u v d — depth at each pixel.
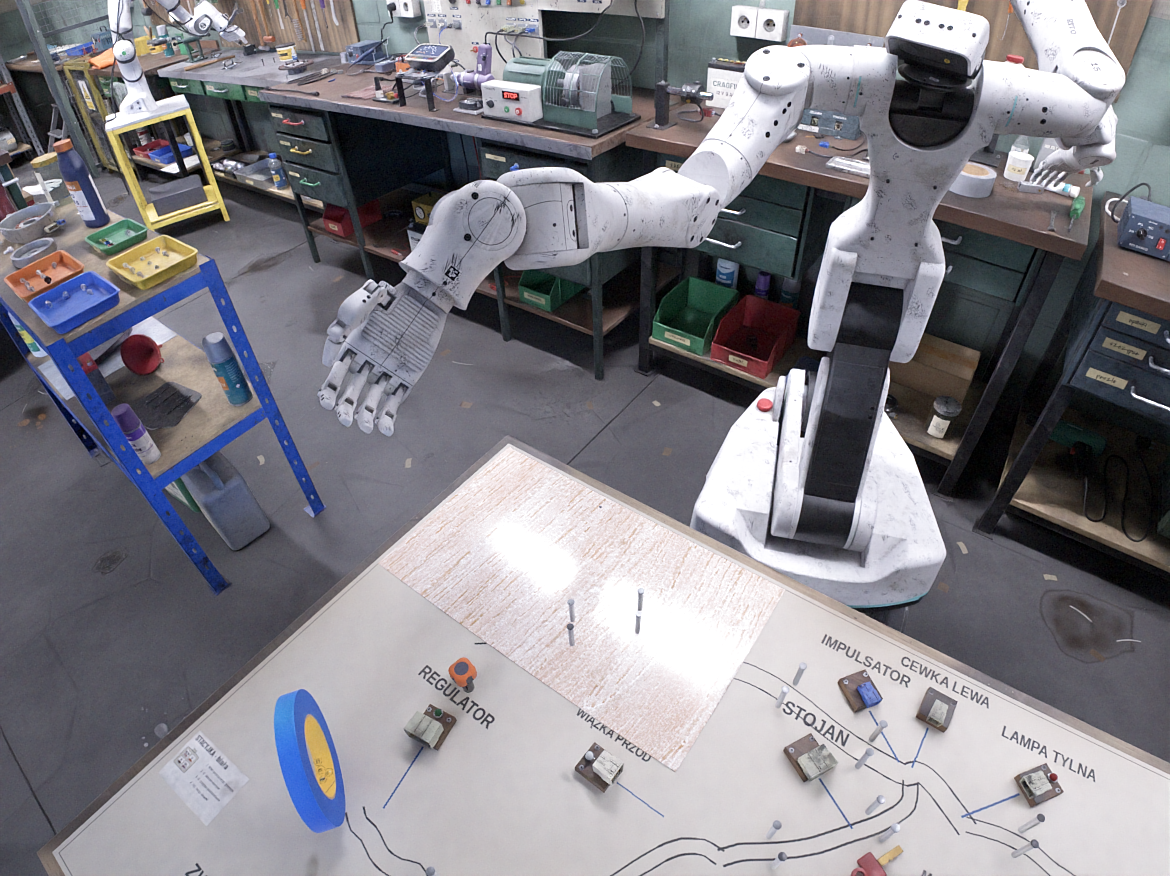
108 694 1.464
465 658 0.649
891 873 0.516
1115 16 1.294
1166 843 0.499
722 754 0.609
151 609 1.657
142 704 1.448
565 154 1.810
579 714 0.646
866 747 0.604
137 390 1.668
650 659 0.687
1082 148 1.106
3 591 1.693
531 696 0.662
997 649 1.490
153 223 3.632
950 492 1.848
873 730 0.616
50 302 1.234
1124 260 1.240
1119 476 1.682
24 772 1.302
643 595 0.748
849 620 0.712
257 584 1.719
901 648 0.682
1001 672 1.444
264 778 0.597
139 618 1.634
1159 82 1.323
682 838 0.553
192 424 1.550
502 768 0.606
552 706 0.653
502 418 2.205
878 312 1.142
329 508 1.923
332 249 3.244
